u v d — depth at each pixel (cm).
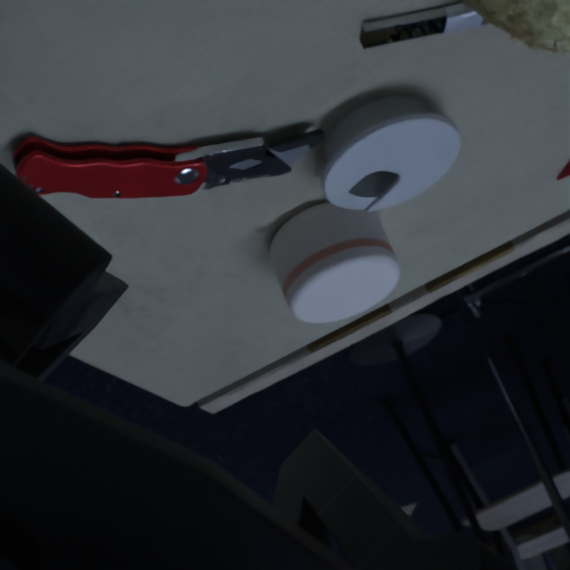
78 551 7.8
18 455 7.6
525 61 52.7
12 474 7.6
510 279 246.0
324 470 18.1
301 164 54.1
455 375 334.6
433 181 55.3
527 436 231.8
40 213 11.7
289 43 45.7
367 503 16.1
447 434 386.6
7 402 7.5
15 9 39.0
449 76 51.7
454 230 66.0
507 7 32.1
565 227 73.7
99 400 263.8
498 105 55.4
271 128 50.6
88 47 41.9
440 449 274.2
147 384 70.6
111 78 43.9
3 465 7.6
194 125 48.4
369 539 15.3
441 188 60.9
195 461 7.8
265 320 68.1
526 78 54.1
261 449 334.2
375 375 311.6
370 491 16.2
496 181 62.3
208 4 42.1
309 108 50.2
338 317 60.7
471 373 337.9
